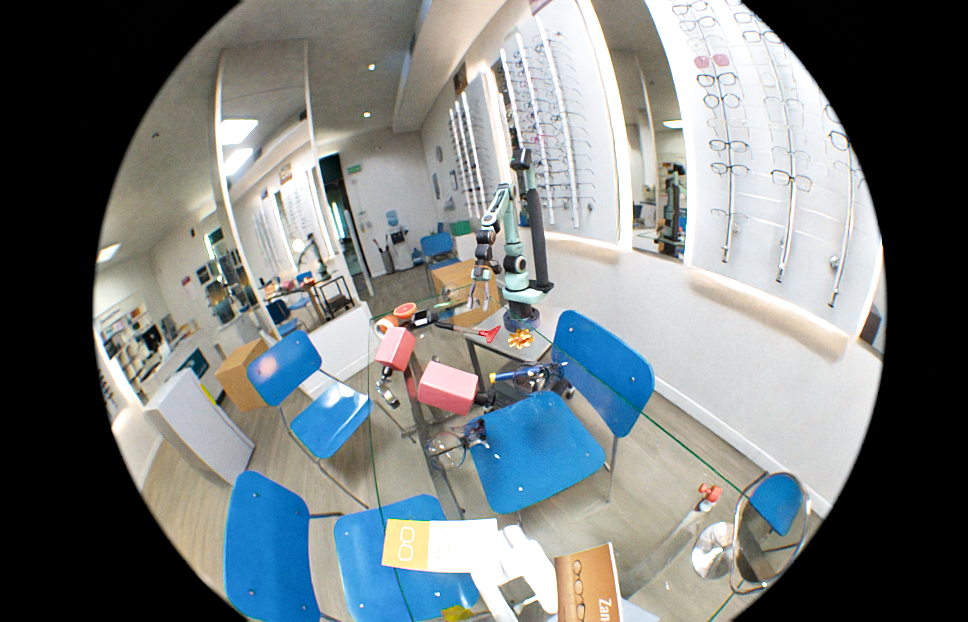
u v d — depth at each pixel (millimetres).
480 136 1969
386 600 263
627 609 110
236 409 1496
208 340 1649
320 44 902
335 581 443
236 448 915
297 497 397
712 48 207
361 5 637
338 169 3718
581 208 1188
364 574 328
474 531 292
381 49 1381
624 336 1418
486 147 1960
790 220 277
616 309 1419
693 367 959
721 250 630
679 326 1003
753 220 462
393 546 262
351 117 2839
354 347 1915
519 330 788
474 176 2238
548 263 1964
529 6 731
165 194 1020
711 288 780
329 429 855
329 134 3129
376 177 4145
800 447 308
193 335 1374
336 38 926
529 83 976
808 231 262
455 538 281
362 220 4364
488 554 251
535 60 881
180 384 603
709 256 690
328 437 809
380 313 3049
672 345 1072
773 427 488
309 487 918
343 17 694
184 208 1843
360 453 1180
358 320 1912
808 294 310
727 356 755
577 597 138
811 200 214
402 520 312
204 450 612
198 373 1318
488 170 2004
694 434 883
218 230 2787
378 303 3403
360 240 4498
